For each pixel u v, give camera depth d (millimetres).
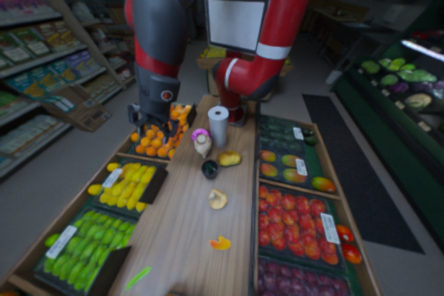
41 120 1680
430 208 1122
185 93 2661
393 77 1615
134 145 841
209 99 960
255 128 748
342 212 622
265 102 2449
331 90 2631
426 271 1004
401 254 1067
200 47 4614
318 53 4090
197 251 413
